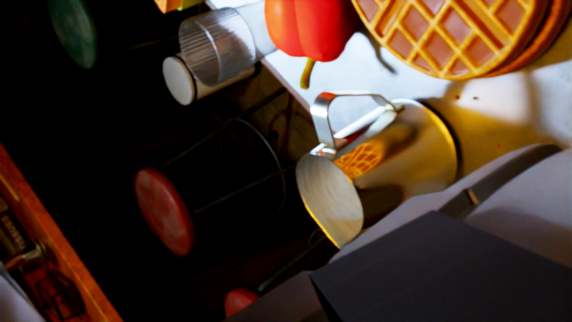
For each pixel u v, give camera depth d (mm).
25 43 2476
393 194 548
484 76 510
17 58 2692
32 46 2495
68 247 1915
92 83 2697
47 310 2134
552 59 483
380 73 624
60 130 2542
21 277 2175
